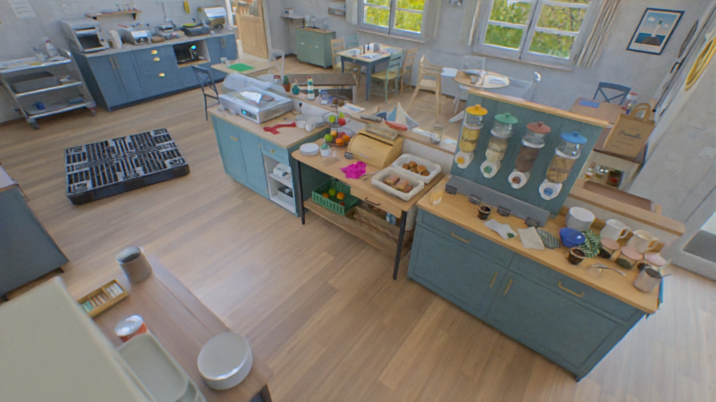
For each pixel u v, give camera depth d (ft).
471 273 7.748
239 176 12.363
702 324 8.648
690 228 9.623
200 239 10.502
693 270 10.069
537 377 7.419
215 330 5.047
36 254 8.538
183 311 5.288
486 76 17.253
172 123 17.089
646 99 15.478
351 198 11.029
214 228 10.927
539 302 6.947
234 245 10.344
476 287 7.859
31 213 8.121
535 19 16.678
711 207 9.107
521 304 7.266
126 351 3.590
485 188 8.182
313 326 8.230
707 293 9.465
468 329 8.307
